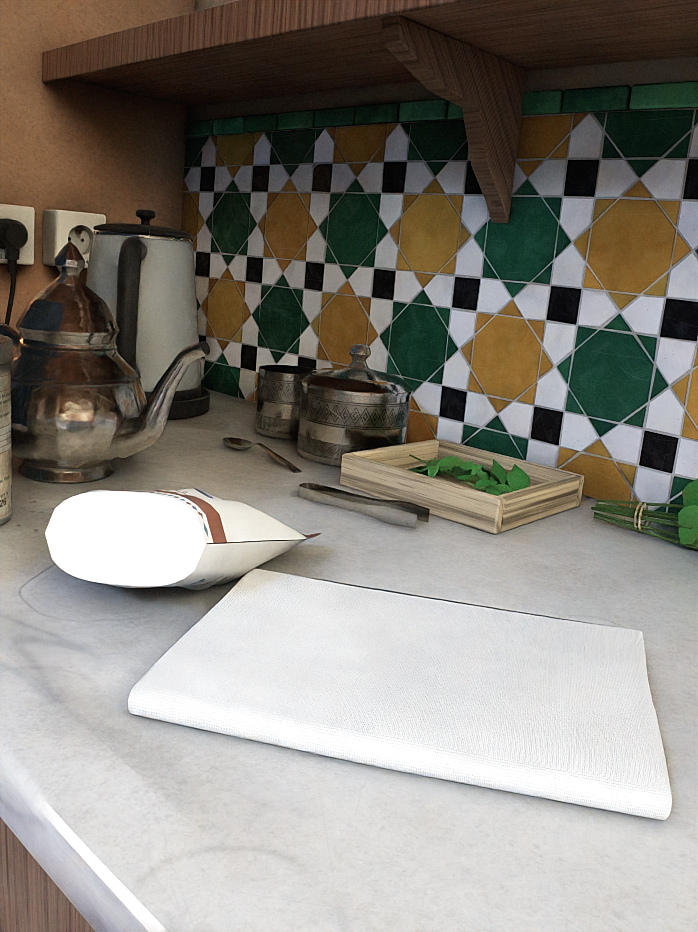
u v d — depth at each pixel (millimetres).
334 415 823
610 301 771
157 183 1188
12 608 451
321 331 1046
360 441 827
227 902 259
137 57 879
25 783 310
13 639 416
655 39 660
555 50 726
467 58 736
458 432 911
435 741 337
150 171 1175
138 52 876
